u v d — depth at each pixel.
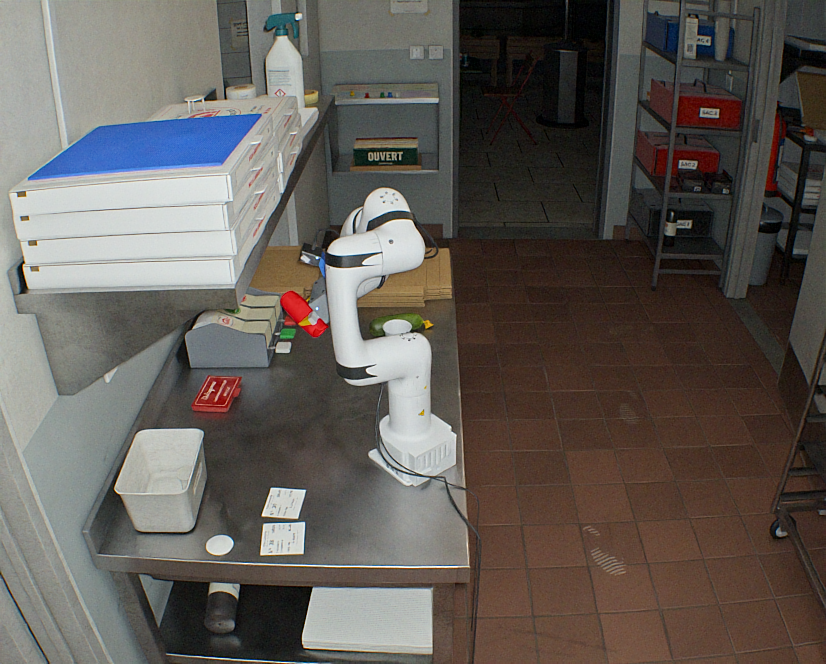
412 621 1.563
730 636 2.136
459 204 5.298
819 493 2.362
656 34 3.761
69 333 1.135
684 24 3.458
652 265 4.423
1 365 1.014
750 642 2.106
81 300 1.049
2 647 1.201
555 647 2.155
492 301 4.040
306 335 1.960
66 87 1.182
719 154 3.971
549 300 4.042
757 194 3.736
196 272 1.040
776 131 3.687
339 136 4.432
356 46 4.143
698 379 3.371
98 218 1.001
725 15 3.315
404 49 4.151
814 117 3.994
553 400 3.256
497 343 3.671
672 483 2.770
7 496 1.061
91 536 1.270
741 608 2.227
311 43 3.538
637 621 2.220
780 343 3.636
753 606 2.229
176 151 1.060
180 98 1.807
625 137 4.398
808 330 2.902
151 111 1.610
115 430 1.448
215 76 2.109
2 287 1.015
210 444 1.575
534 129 7.075
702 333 3.730
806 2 3.870
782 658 2.038
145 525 1.330
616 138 4.403
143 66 1.538
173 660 1.514
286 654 1.518
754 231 3.848
